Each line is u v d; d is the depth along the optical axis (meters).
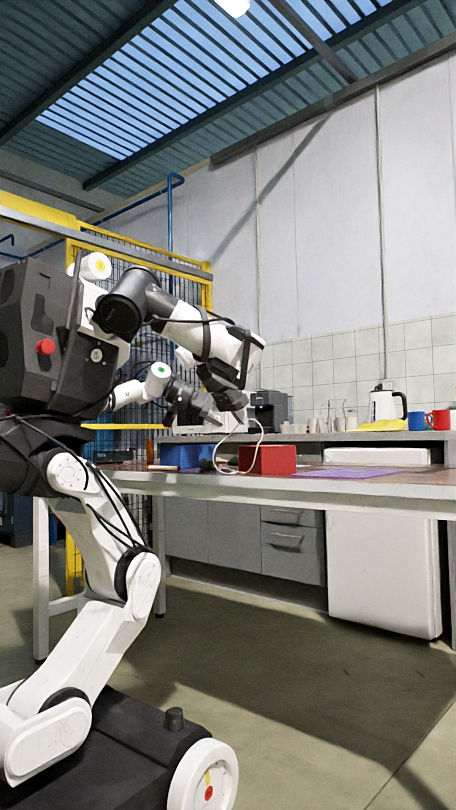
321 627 2.407
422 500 1.127
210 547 3.032
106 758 1.183
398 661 2.035
